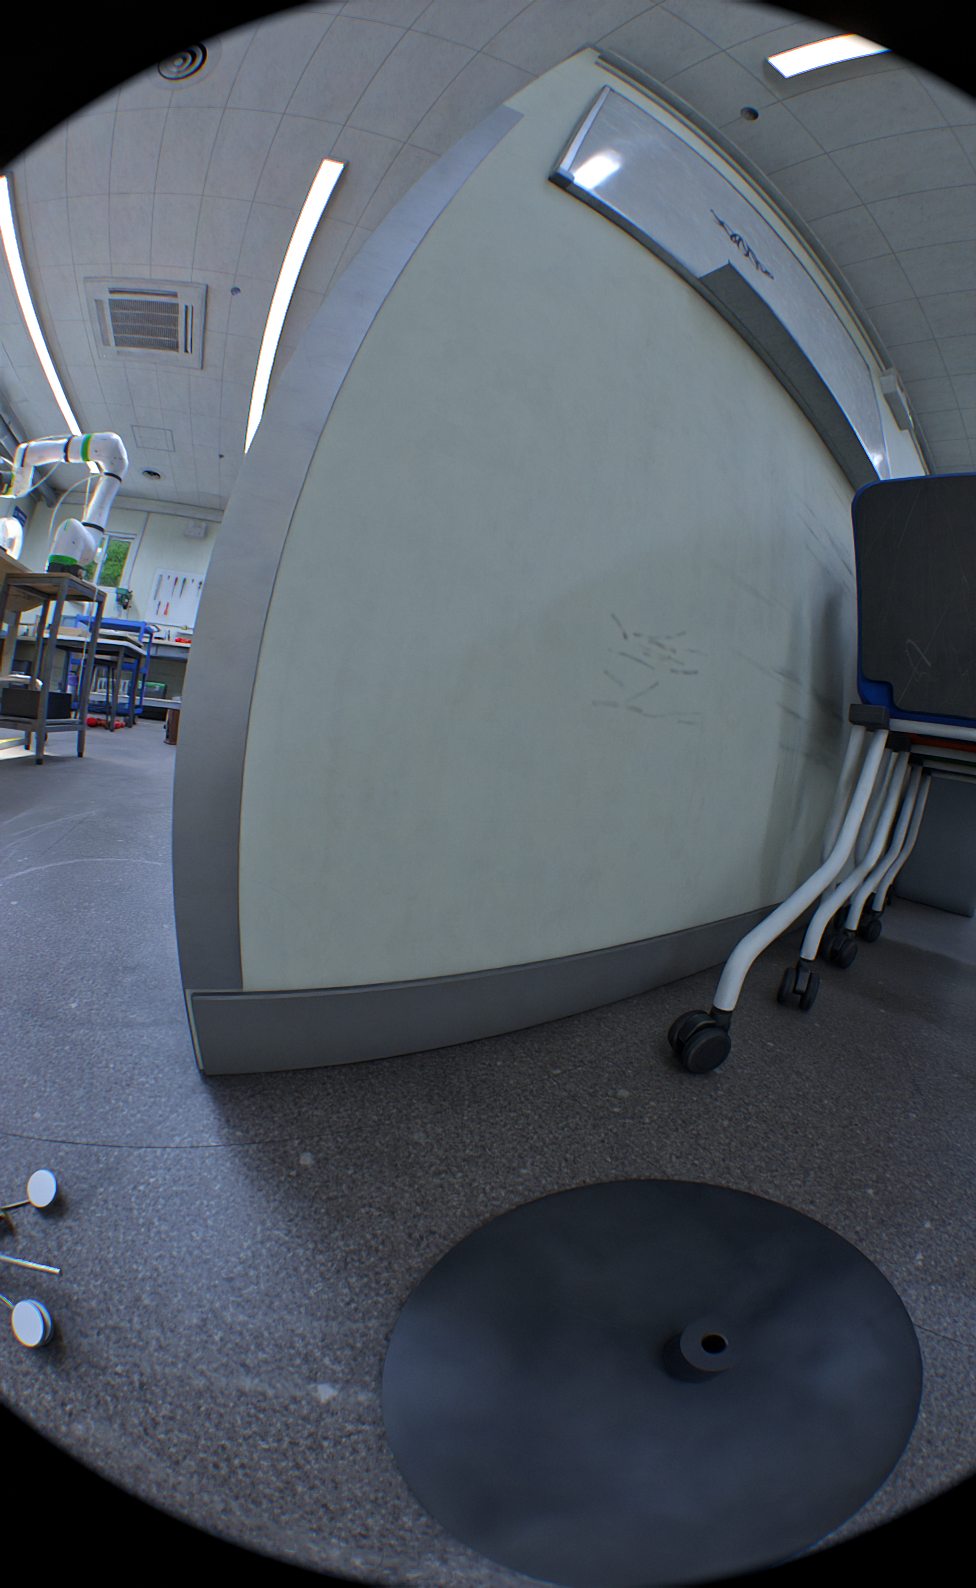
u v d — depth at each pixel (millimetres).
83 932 344
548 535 357
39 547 2987
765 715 609
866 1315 88
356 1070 311
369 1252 154
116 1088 191
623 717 439
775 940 758
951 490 370
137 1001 289
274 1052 278
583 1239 175
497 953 396
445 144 562
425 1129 265
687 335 420
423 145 554
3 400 1091
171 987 330
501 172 212
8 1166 78
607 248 320
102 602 1203
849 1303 100
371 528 275
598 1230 182
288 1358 73
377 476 268
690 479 452
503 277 269
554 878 421
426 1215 190
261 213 748
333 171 599
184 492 3797
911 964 648
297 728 273
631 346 371
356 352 228
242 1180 173
